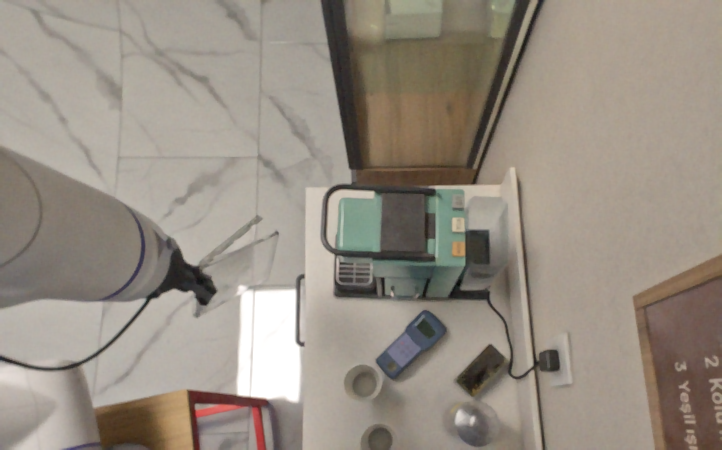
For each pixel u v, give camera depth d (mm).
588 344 635
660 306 460
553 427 779
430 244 719
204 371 1768
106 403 1729
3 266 280
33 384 801
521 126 912
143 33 2071
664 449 456
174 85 2027
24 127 1950
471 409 738
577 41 648
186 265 526
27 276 298
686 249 425
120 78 2021
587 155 623
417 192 726
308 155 1981
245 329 1809
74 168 1925
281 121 2011
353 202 730
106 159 1939
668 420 452
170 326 1800
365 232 720
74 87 2000
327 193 713
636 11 509
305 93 2045
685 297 421
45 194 292
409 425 877
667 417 454
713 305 386
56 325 1785
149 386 1748
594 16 600
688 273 412
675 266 441
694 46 421
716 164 387
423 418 881
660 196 462
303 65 2076
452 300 934
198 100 2017
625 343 537
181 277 495
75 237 313
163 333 1793
